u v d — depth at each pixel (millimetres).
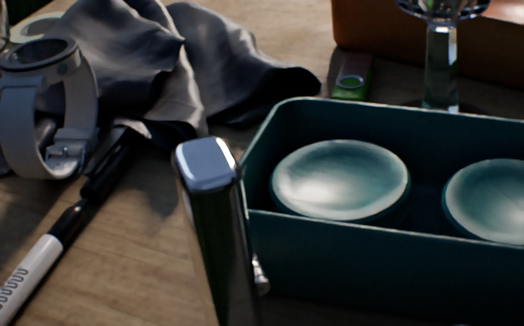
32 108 317
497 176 269
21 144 321
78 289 293
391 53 427
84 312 281
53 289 294
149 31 438
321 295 265
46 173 334
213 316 196
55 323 276
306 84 413
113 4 472
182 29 470
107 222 330
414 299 249
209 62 435
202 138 186
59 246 307
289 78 423
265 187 309
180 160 178
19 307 280
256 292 196
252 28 496
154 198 342
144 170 362
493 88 394
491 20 373
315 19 499
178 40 424
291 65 392
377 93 402
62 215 320
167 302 282
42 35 487
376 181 276
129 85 388
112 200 344
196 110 373
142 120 385
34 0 2414
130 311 279
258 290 196
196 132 351
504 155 294
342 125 317
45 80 324
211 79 422
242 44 421
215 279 186
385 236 237
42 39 352
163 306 280
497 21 371
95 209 339
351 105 309
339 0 428
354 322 262
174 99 391
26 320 279
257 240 260
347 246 246
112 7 471
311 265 258
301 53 455
